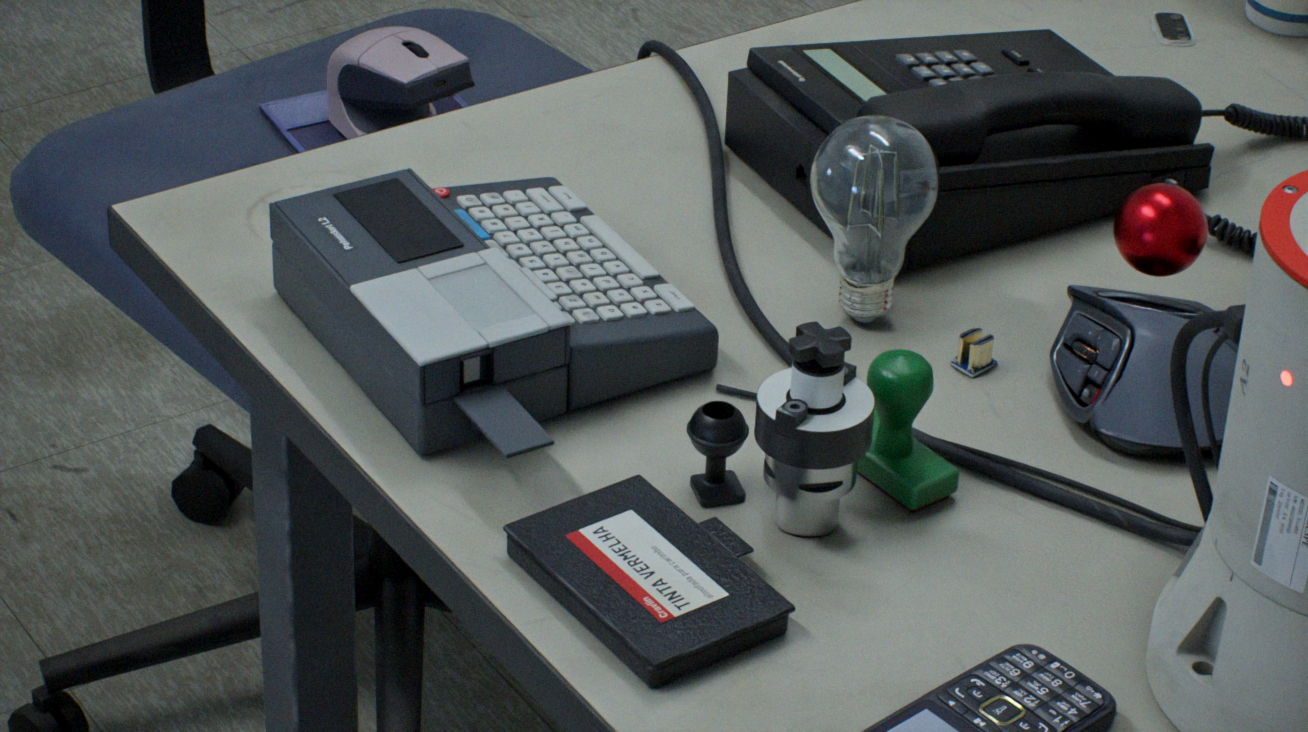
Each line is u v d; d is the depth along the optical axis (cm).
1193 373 135.4
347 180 154.0
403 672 220.7
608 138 158.7
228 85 221.1
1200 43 170.6
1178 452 134.9
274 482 156.0
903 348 142.7
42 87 315.9
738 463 134.3
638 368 137.4
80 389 268.9
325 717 164.7
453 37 228.6
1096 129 154.2
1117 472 134.8
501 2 335.9
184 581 246.1
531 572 126.4
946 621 125.3
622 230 150.8
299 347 140.9
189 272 146.1
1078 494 132.0
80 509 253.8
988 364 141.3
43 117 310.4
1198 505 132.9
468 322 134.5
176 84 230.3
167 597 244.2
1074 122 151.0
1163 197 139.2
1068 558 129.3
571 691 120.8
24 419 264.6
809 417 126.1
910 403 130.1
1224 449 116.8
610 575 124.7
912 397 129.9
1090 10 173.6
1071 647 124.1
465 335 132.4
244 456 244.8
